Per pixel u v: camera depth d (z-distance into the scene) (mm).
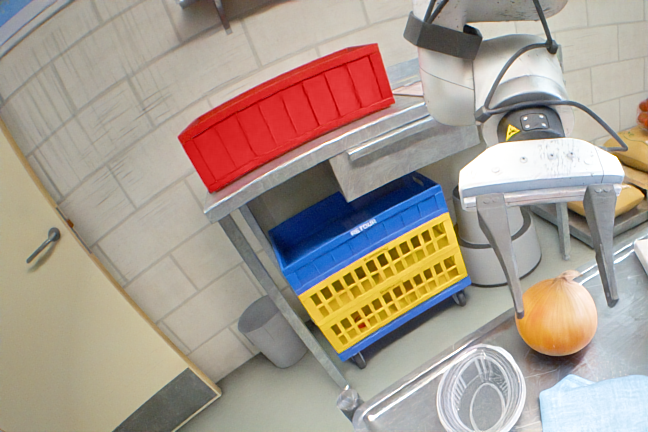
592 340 392
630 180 2029
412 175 1396
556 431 326
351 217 1442
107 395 1174
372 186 1060
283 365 1633
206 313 1450
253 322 1573
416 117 994
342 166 967
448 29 227
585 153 270
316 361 1643
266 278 1044
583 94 1914
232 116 756
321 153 902
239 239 922
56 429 1031
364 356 1618
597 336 394
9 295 689
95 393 1127
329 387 1540
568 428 324
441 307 1736
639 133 2004
